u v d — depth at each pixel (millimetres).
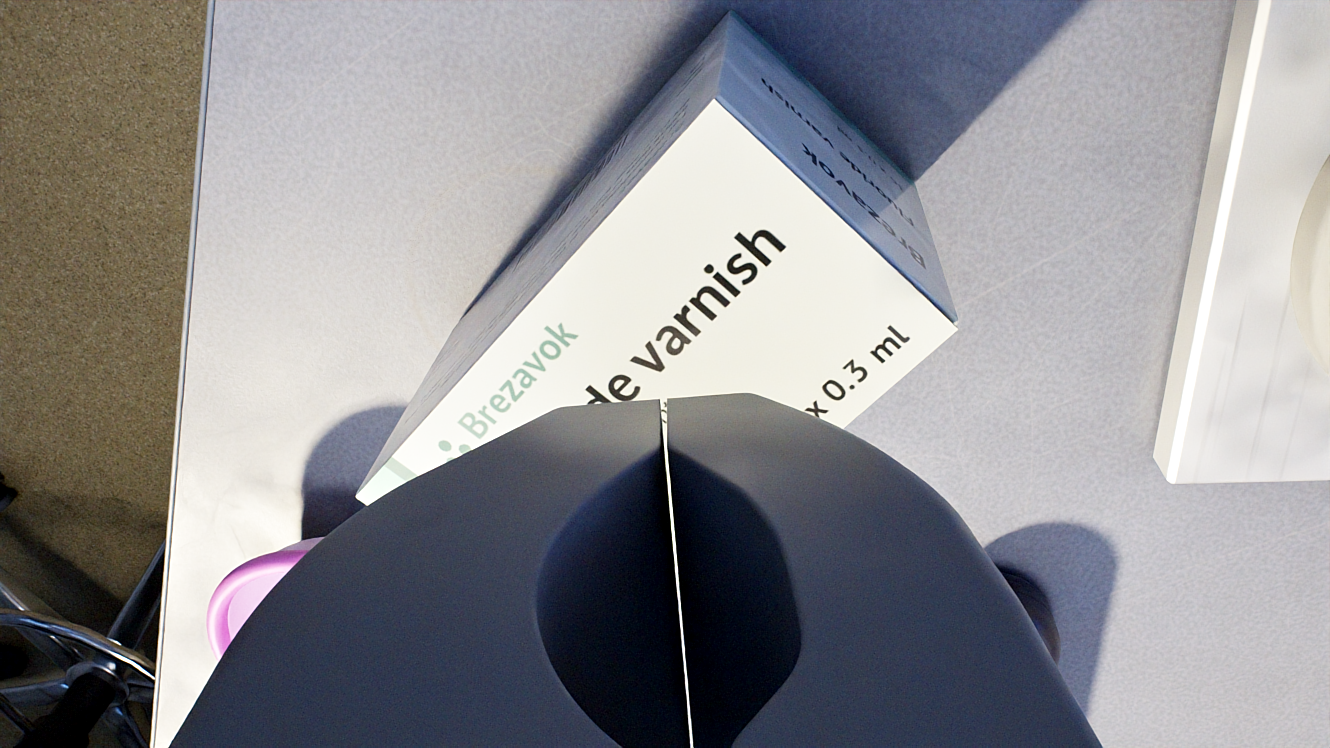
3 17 986
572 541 95
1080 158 237
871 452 105
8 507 1302
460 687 72
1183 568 296
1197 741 331
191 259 265
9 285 1136
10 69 1011
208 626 288
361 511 100
